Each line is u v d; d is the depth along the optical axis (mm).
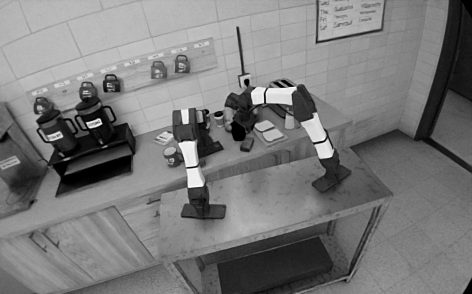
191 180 943
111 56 1398
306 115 895
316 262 1452
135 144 1645
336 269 1484
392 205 1946
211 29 1498
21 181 1451
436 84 2079
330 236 1680
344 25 1754
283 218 951
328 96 2119
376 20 1811
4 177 1390
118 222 1395
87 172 1432
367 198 958
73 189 1323
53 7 1147
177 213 1054
